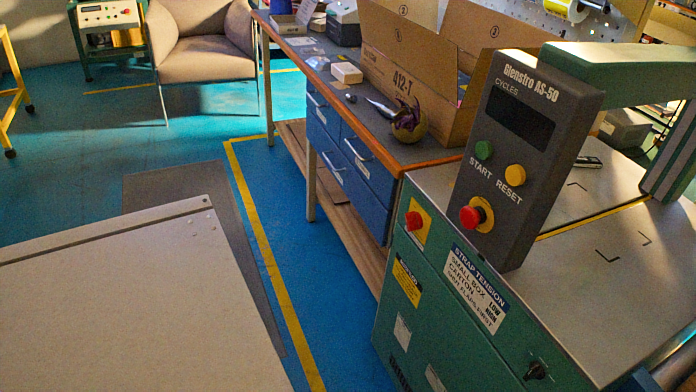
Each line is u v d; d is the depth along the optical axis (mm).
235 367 491
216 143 2506
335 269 1748
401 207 941
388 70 1163
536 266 683
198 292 577
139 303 551
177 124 2665
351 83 1273
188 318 541
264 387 474
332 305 1595
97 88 3060
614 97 491
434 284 869
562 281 659
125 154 2332
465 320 784
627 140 1203
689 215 849
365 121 1070
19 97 2439
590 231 772
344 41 1561
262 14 1915
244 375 484
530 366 624
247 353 508
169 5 2658
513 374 678
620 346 559
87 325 513
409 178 873
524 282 651
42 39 3281
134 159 2297
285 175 2287
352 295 1643
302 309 1568
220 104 2951
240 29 2493
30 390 429
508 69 495
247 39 2489
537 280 657
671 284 668
